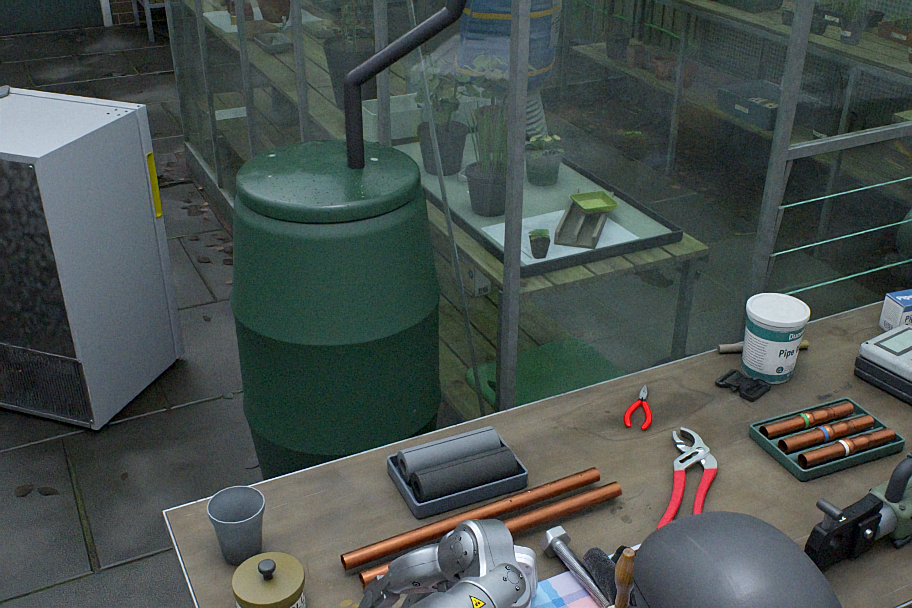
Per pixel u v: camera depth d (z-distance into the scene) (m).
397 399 1.919
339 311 1.782
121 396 2.970
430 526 1.350
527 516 1.369
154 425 2.940
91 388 2.828
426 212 1.886
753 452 1.543
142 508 2.620
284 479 1.482
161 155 4.881
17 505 2.631
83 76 6.036
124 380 2.970
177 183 4.570
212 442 2.868
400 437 1.961
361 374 1.849
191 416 2.980
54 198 2.554
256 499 1.334
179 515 1.412
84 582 2.389
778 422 1.562
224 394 3.076
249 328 1.853
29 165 2.499
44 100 2.874
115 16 7.108
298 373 1.845
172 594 2.355
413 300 1.858
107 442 2.868
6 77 6.003
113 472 2.750
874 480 1.486
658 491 1.461
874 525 1.323
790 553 0.613
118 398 2.957
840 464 1.496
